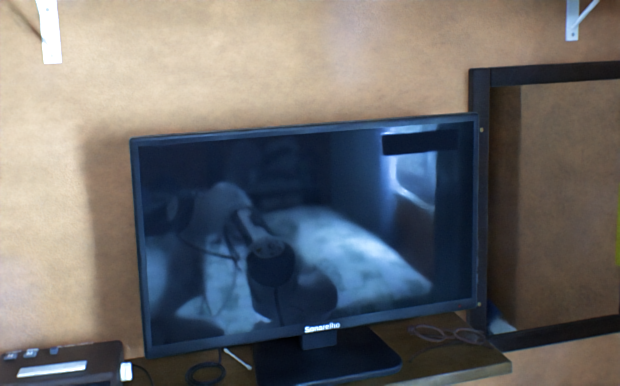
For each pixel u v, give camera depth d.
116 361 0.843
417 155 0.918
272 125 0.968
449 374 0.887
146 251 0.837
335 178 0.891
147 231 0.833
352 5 0.974
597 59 1.101
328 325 0.920
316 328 0.916
